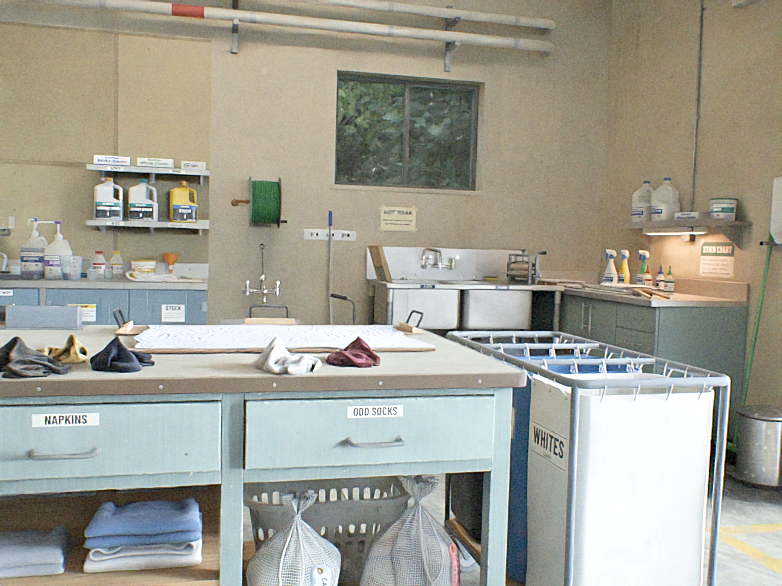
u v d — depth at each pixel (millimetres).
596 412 1687
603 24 5541
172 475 1475
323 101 5087
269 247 5064
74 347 1570
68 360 1552
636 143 5207
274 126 5020
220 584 1511
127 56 4767
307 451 1520
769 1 3977
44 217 4713
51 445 1402
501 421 1635
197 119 4894
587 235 5623
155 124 4834
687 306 4002
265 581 1653
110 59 4744
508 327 4869
